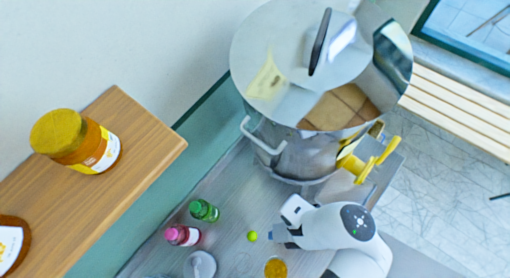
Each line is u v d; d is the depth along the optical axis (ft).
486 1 7.540
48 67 1.065
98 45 1.176
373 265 1.514
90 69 1.212
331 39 1.448
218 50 1.905
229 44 1.971
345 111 1.302
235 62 1.497
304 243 1.799
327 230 1.546
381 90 1.334
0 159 1.124
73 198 1.106
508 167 5.582
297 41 1.463
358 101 1.313
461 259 4.952
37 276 0.989
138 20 1.262
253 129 1.885
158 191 2.422
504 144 4.361
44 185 1.140
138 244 2.746
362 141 3.386
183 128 2.138
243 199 3.194
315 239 1.689
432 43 5.198
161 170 1.168
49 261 1.008
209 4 1.571
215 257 2.950
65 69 1.123
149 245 2.883
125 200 1.089
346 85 1.332
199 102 2.099
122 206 1.086
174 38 1.507
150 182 1.152
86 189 1.118
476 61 4.909
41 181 1.149
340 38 1.449
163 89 1.681
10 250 0.944
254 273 2.854
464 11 7.449
